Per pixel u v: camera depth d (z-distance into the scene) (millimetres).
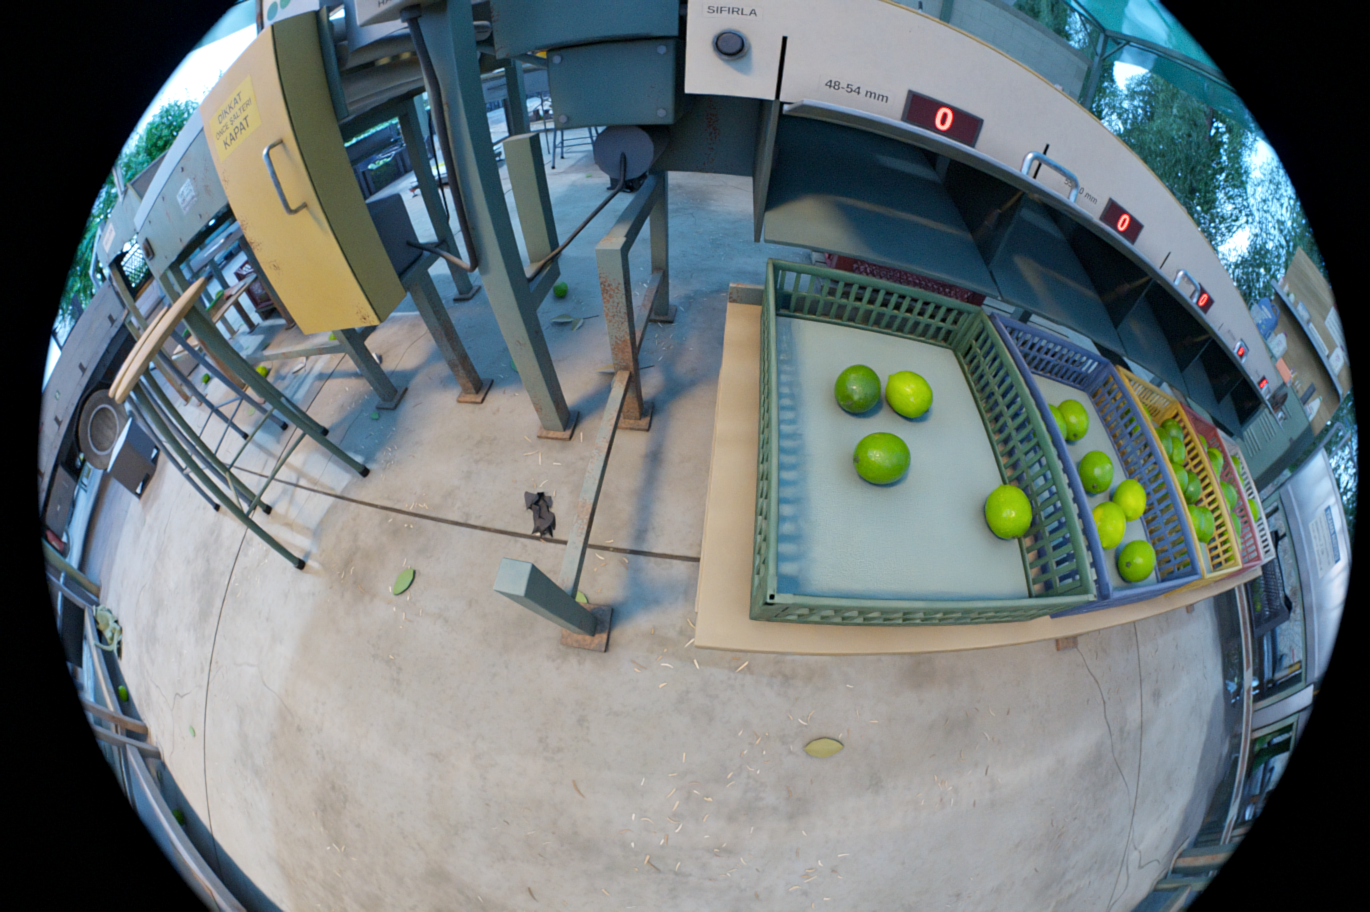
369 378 775
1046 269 431
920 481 363
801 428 391
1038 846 338
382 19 109
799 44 229
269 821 244
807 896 370
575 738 519
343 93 209
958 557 319
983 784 452
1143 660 522
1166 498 313
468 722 510
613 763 502
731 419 409
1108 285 400
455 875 341
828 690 575
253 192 222
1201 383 402
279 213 275
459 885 330
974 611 242
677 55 333
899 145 531
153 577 427
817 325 485
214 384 960
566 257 1250
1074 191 207
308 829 287
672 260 1237
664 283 950
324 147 246
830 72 251
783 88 278
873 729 535
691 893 380
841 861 406
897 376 383
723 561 328
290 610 550
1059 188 270
